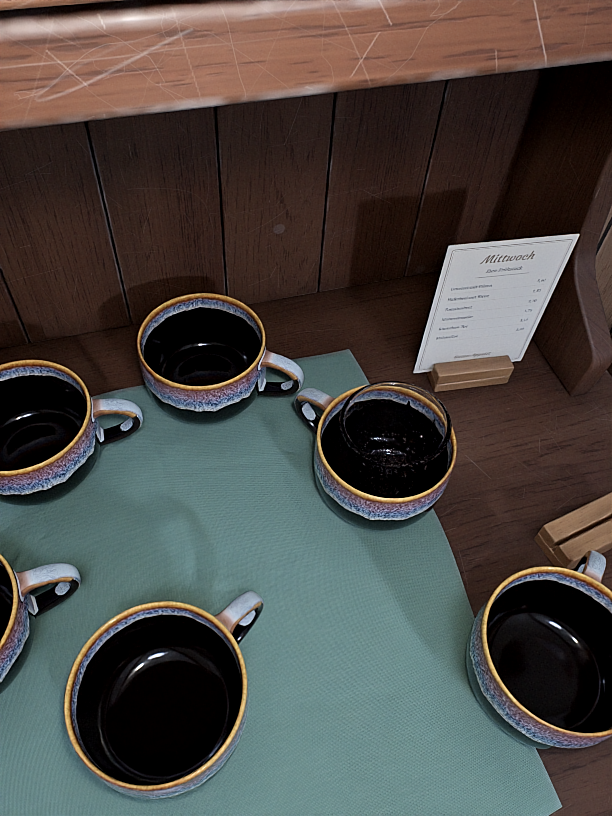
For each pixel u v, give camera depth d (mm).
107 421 589
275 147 547
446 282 534
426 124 571
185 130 513
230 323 603
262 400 610
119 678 447
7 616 470
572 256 581
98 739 420
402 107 551
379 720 456
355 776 435
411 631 492
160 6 138
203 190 559
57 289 597
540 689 457
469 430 601
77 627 484
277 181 573
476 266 526
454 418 608
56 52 138
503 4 157
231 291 658
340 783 432
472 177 631
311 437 589
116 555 517
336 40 153
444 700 465
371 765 439
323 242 644
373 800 428
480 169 626
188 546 524
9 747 437
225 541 528
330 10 147
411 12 153
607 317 924
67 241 561
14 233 541
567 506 559
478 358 622
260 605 445
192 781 374
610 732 388
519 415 613
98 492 548
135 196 546
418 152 591
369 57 158
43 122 149
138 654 455
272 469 568
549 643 476
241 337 607
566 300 602
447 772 439
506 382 632
